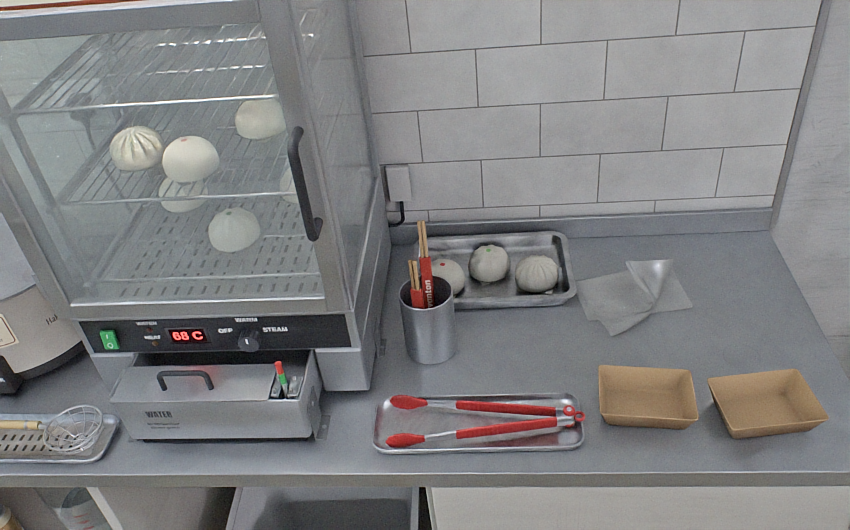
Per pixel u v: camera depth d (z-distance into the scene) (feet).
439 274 3.997
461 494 3.246
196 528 4.600
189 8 2.326
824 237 4.331
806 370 3.414
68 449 3.299
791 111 3.833
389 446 3.244
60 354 3.785
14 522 4.359
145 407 3.222
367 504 5.252
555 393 3.380
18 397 3.750
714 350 3.566
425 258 3.552
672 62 3.707
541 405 3.383
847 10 3.518
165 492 4.202
